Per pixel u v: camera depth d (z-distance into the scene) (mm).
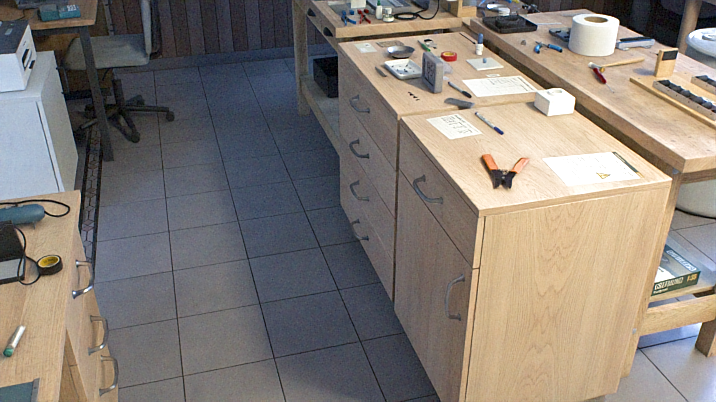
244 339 2397
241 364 2294
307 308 2540
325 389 2194
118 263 2788
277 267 2761
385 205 2343
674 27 4258
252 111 4118
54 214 1677
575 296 1830
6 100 2664
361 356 2322
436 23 2761
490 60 2463
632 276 1853
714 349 2294
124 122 3988
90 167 3508
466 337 1795
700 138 1800
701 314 2212
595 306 1872
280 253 2848
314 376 2243
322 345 2369
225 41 4786
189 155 3620
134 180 3388
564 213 1672
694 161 1705
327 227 3014
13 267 1470
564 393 2026
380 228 2447
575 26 2364
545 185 1689
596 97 2044
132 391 2189
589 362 1986
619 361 2023
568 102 2045
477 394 1919
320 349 2355
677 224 3023
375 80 2312
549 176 1729
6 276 1443
